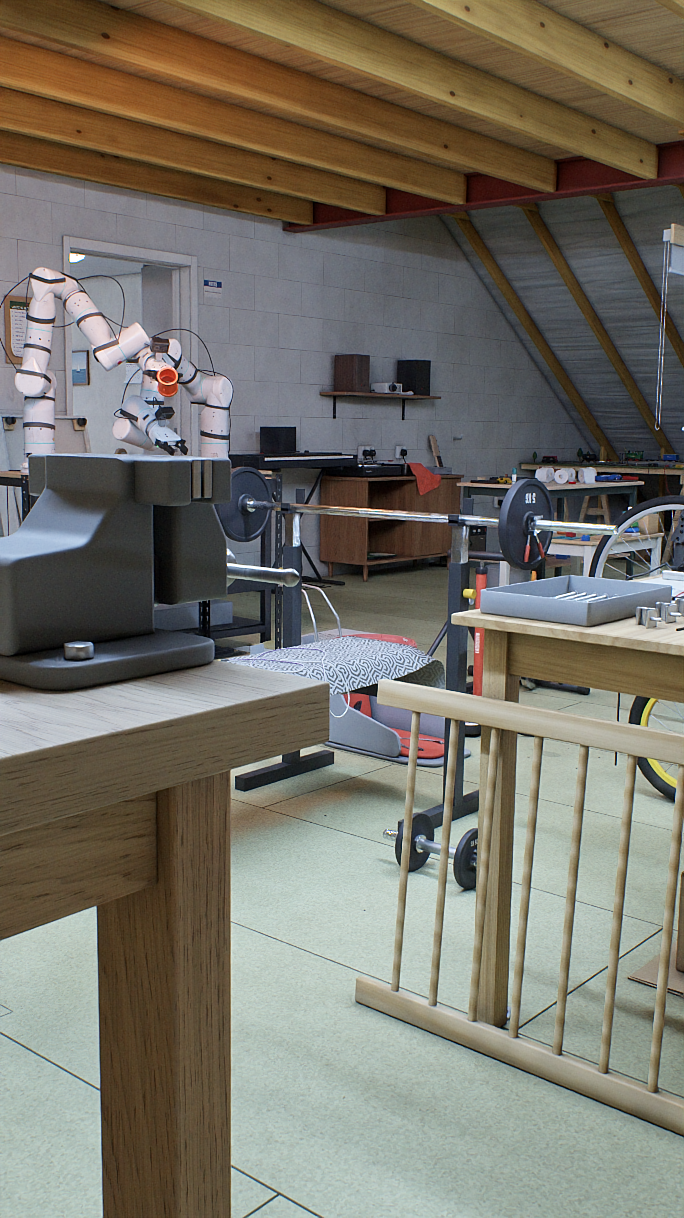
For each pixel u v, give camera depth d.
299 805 3.340
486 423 9.921
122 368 10.093
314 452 8.081
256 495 3.670
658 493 10.705
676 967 2.317
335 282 8.307
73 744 0.550
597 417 10.789
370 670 3.146
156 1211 0.691
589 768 3.746
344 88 5.181
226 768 0.628
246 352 7.726
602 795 3.468
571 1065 1.905
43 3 4.006
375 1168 1.701
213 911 0.675
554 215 8.617
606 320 9.473
